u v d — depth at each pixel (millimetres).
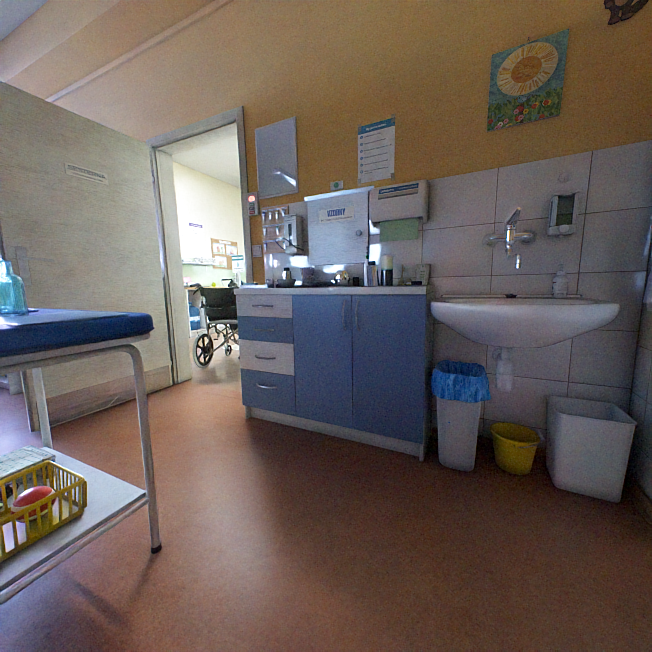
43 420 1258
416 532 1050
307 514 1138
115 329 803
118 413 2087
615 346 1290
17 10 2359
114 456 1561
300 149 1832
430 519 1105
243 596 851
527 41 1297
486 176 1414
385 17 1529
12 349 632
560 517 1113
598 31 1201
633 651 728
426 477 1338
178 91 2207
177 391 2489
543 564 934
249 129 1978
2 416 2097
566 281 1242
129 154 2232
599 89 1218
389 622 781
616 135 1213
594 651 726
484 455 1500
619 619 791
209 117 2098
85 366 2036
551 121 1293
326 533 1051
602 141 1232
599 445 1171
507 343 1120
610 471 1171
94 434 1800
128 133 2512
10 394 2512
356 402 1551
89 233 2024
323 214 1796
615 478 1168
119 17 2065
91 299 2049
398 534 1043
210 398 2318
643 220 1204
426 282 1525
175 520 1127
